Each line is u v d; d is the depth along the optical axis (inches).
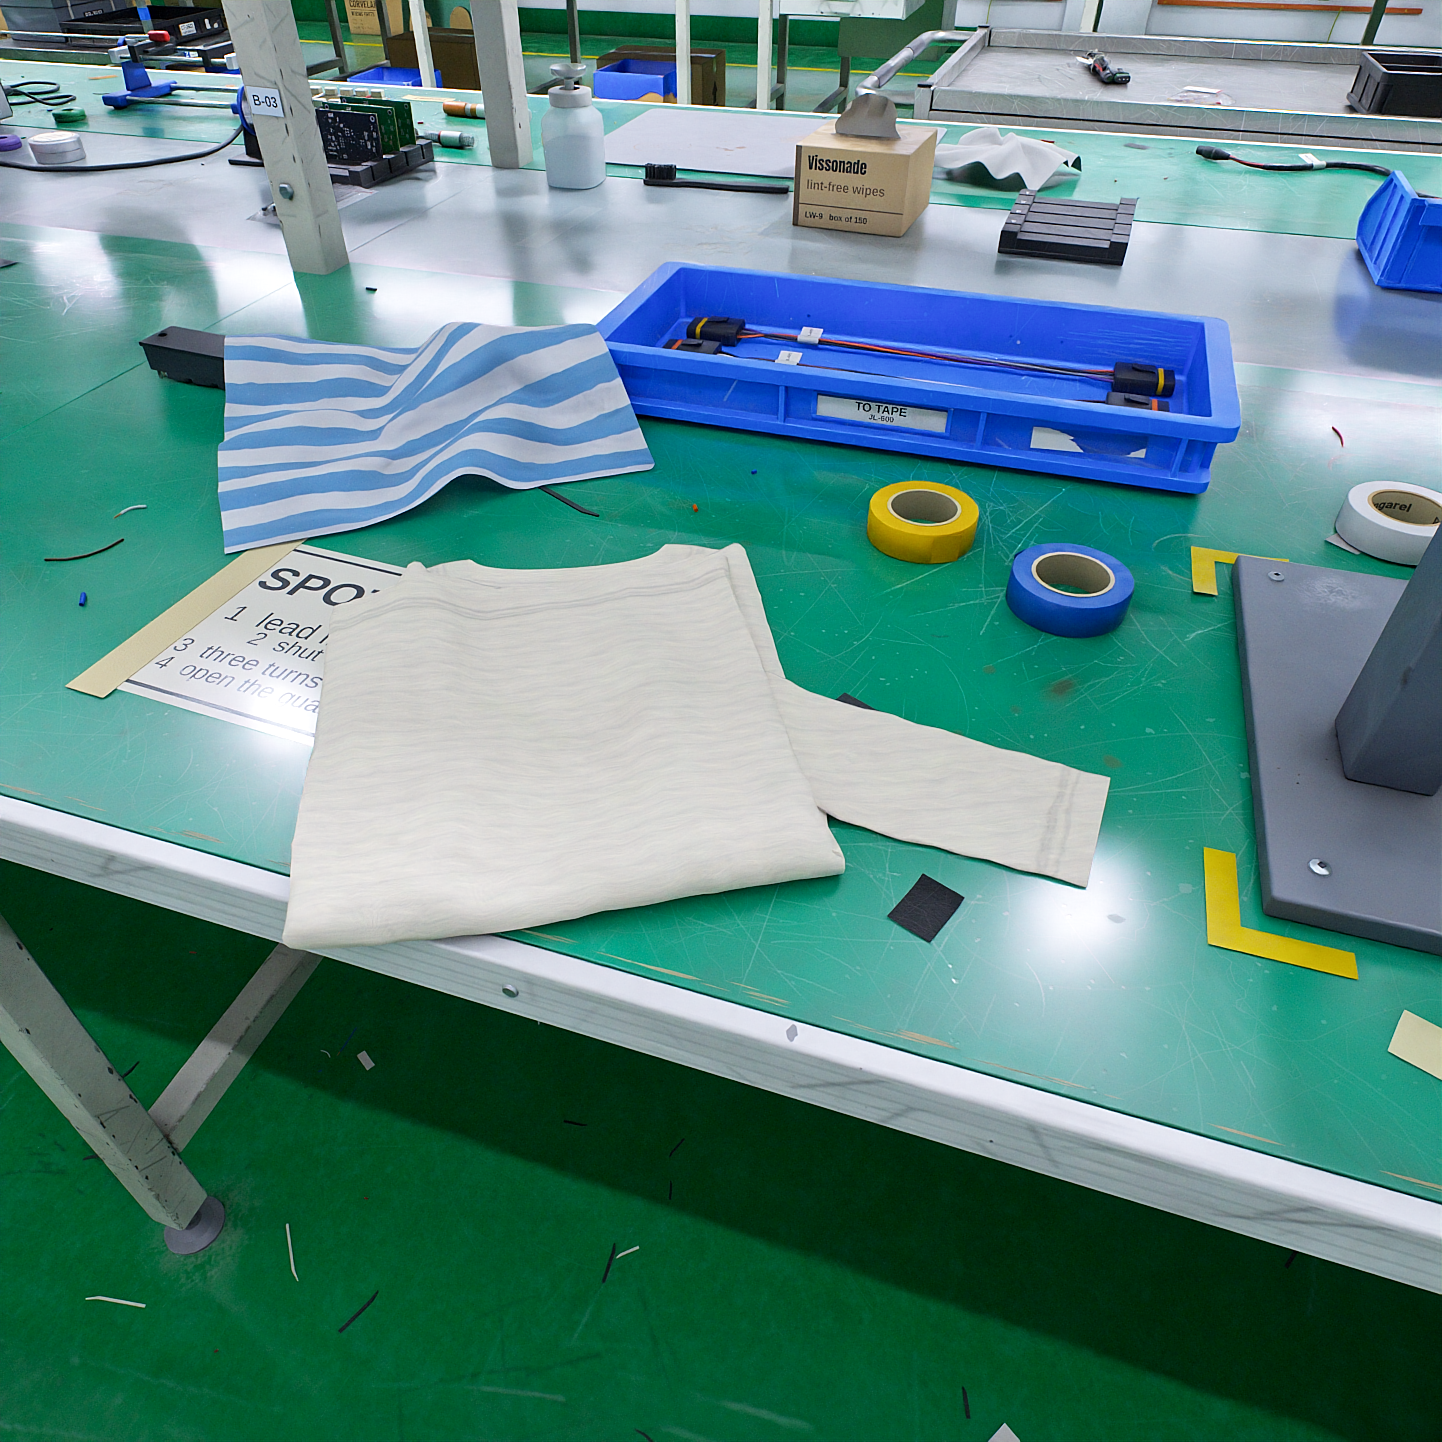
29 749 18.31
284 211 36.10
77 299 35.43
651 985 14.54
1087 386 28.94
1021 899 15.68
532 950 15.00
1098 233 38.64
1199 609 21.36
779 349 31.04
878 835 16.68
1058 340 29.71
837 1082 13.97
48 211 43.51
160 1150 38.34
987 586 22.03
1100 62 65.78
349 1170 44.34
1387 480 25.44
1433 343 32.06
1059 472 25.27
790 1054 13.90
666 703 18.17
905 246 39.48
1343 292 35.49
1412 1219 12.08
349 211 43.31
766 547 23.24
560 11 271.51
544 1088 47.15
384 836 15.82
